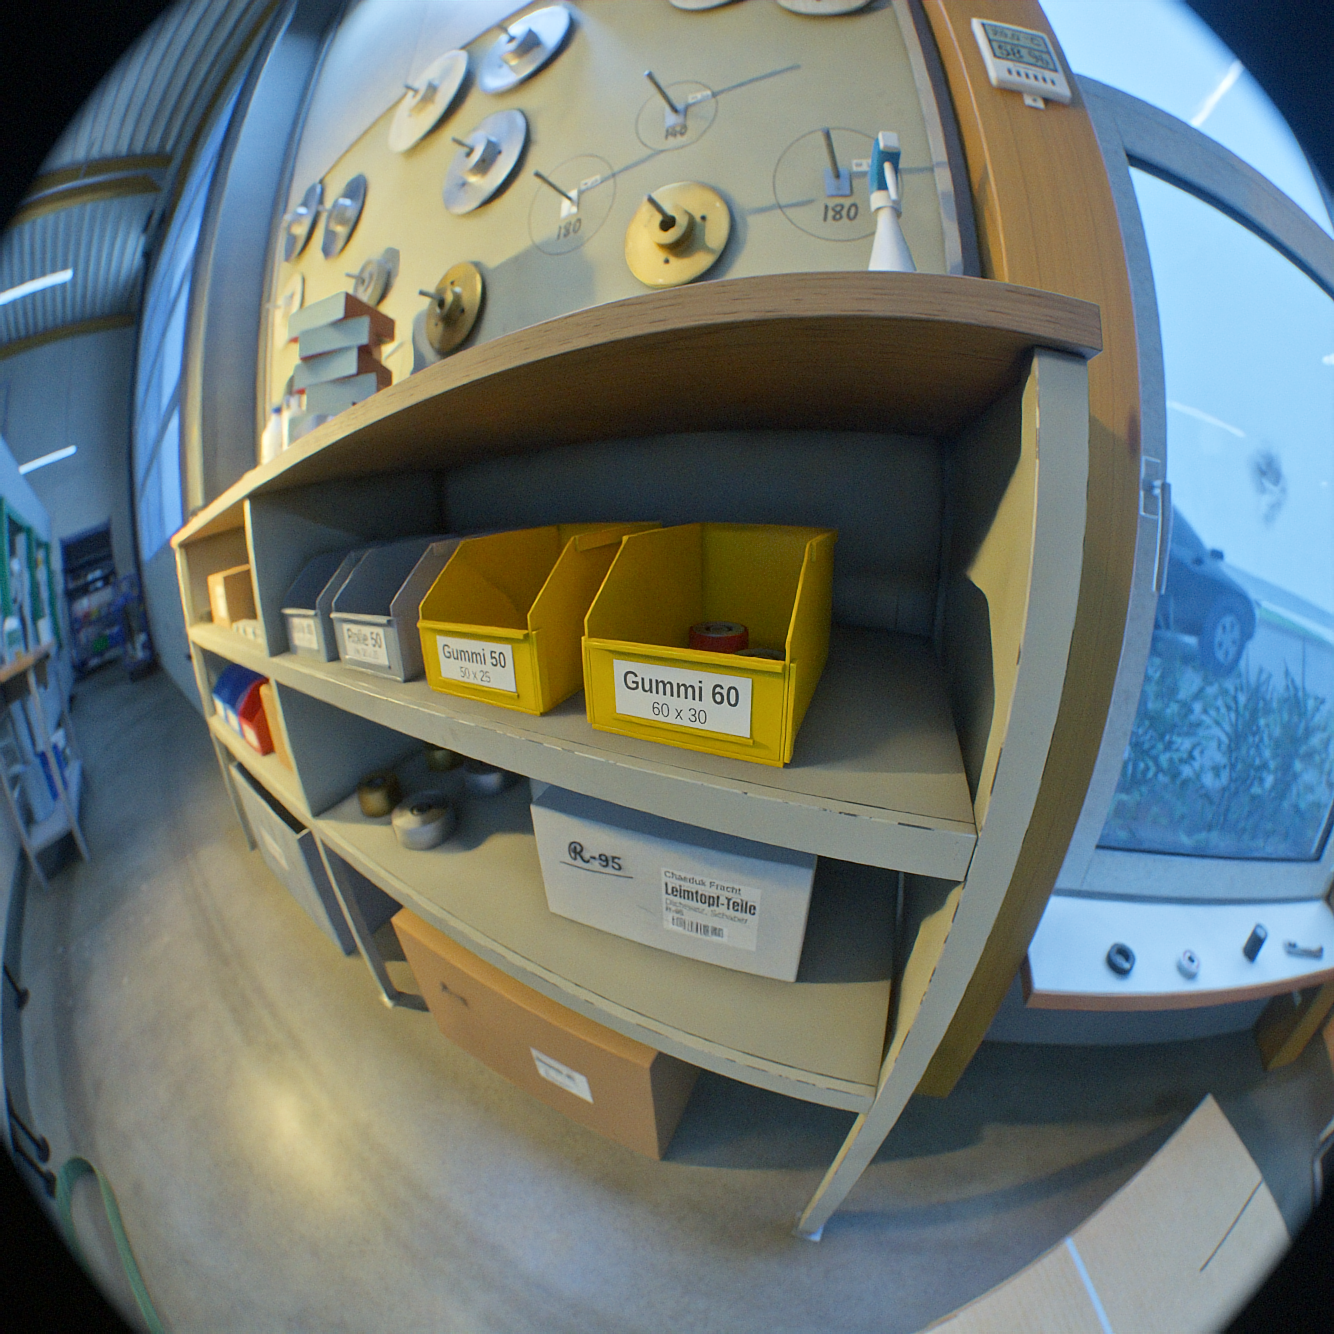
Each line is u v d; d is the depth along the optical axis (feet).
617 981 1.506
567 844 1.621
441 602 1.446
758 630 1.736
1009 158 0.839
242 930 2.915
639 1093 1.738
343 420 1.102
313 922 3.231
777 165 1.438
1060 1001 1.432
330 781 2.319
